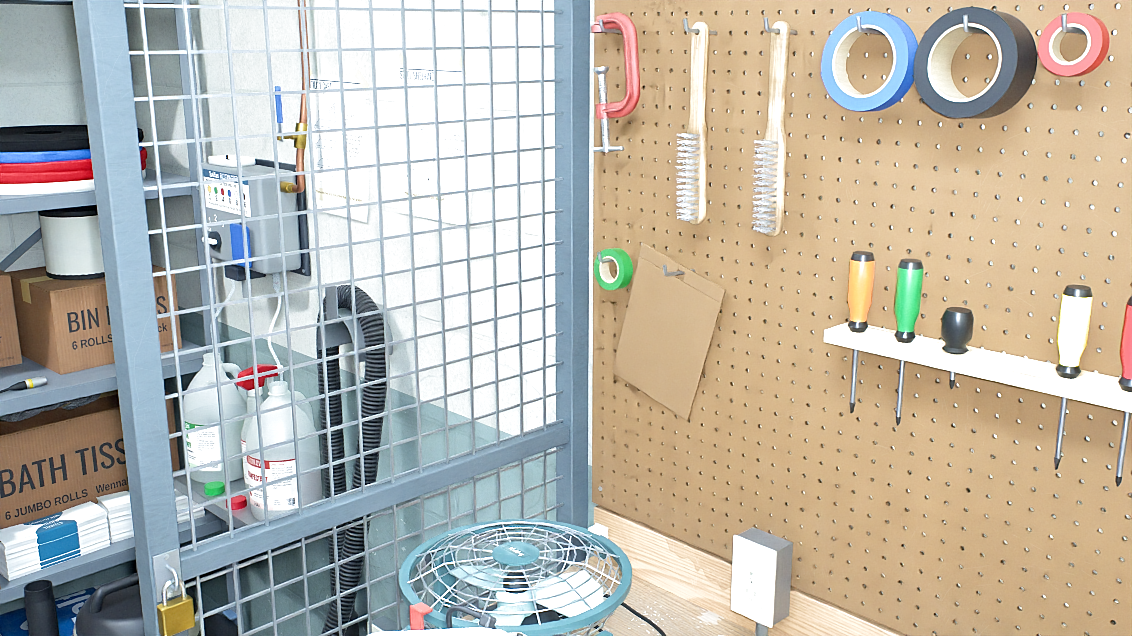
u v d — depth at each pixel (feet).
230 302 4.405
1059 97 3.807
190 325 9.408
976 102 3.814
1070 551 4.075
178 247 9.296
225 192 7.768
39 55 8.884
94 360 8.505
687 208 4.939
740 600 5.036
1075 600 4.096
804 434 4.847
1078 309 3.735
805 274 4.690
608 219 5.475
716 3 4.768
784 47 4.421
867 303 4.347
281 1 7.430
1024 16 3.843
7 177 7.694
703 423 5.266
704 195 4.879
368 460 7.075
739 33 4.710
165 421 4.234
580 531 4.837
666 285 5.153
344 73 7.049
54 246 8.470
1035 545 4.168
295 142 7.269
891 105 4.166
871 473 4.634
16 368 8.501
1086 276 3.851
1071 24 3.610
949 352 4.105
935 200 4.203
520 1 5.759
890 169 4.315
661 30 5.014
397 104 6.695
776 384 4.908
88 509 8.618
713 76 4.850
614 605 4.243
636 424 5.597
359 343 7.009
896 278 4.382
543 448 5.780
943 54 3.965
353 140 7.105
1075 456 3.995
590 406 5.940
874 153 4.352
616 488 5.793
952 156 4.122
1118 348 3.818
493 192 5.254
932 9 4.076
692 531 5.450
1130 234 3.722
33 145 7.670
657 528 5.625
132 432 4.177
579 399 5.878
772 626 4.937
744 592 5.001
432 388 6.983
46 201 7.722
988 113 3.851
